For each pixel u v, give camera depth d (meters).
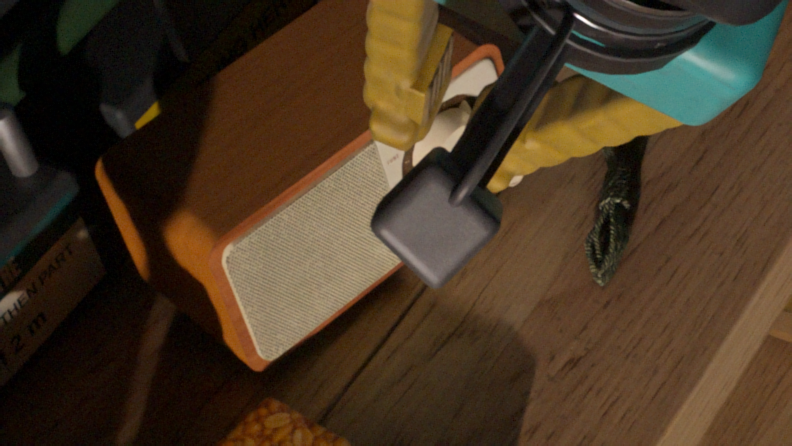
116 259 0.967
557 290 0.921
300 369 0.910
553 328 0.907
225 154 0.879
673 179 0.956
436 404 0.887
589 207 0.951
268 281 0.874
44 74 0.949
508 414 0.879
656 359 0.888
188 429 0.895
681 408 0.870
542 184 0.964
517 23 0.572
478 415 0.880
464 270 0.935
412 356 0.906
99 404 0.911
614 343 0.897
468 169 0.549
